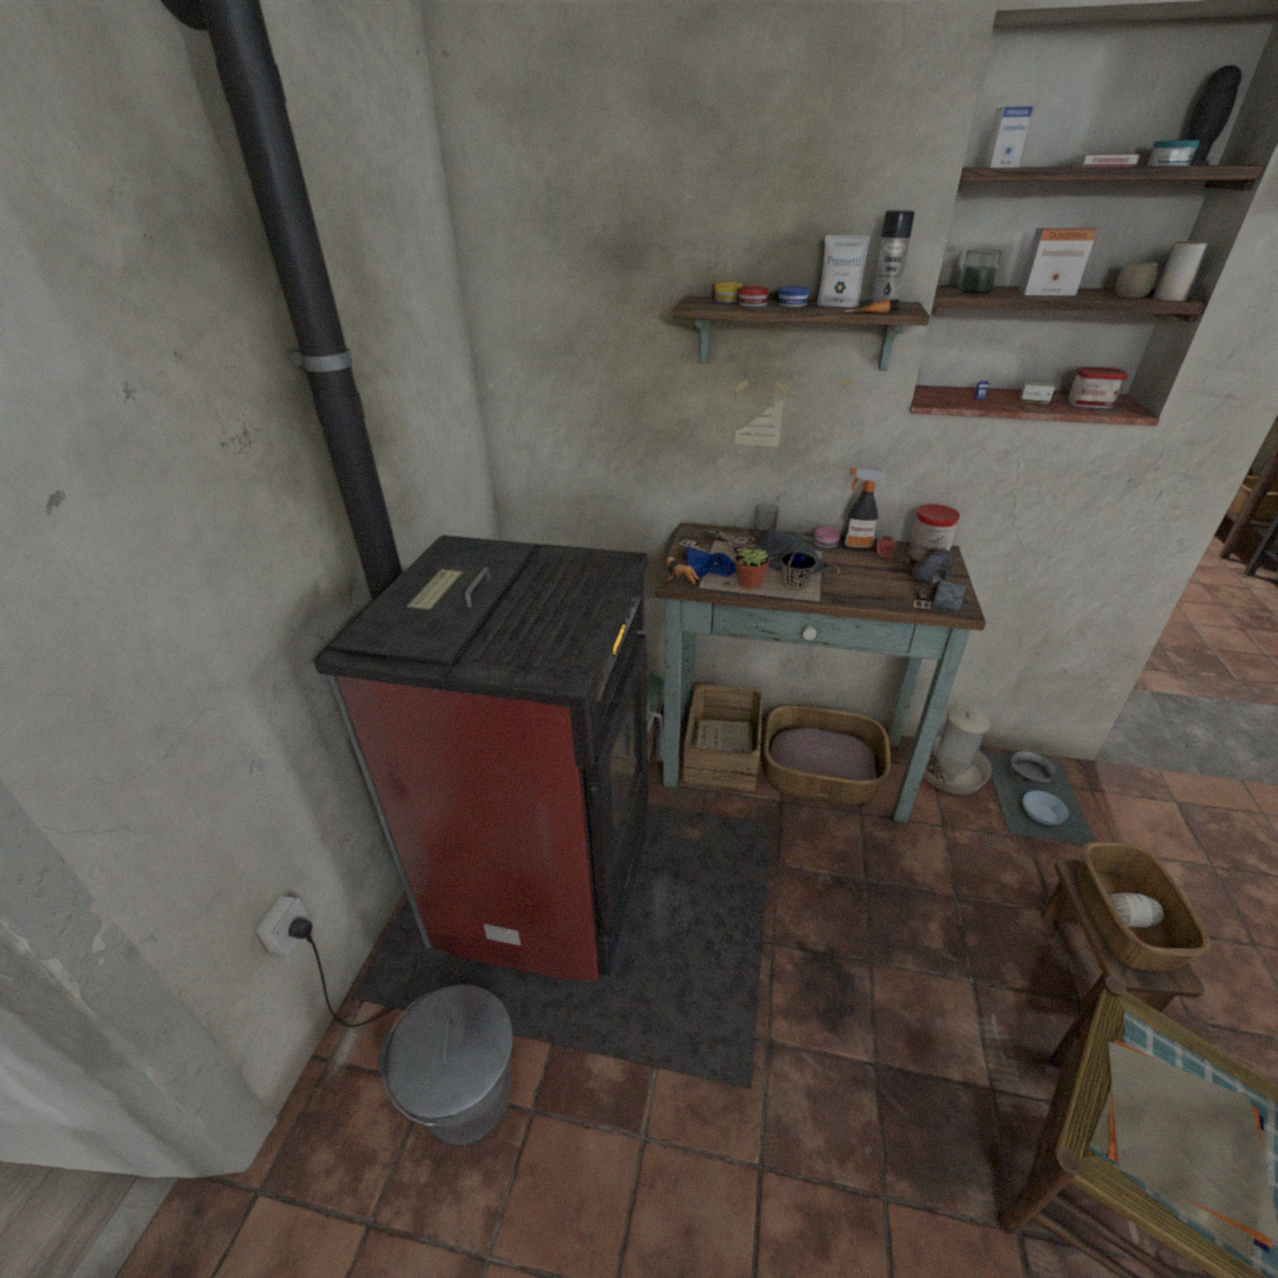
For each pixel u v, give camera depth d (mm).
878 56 1424
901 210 1493
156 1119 1221
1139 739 2413
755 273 1699
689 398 1911
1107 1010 1329
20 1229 1326
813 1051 1581
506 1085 1419
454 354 1870
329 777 1527
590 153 1627
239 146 1102
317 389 1258
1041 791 2161
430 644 1207
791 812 2157
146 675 1042
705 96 1520
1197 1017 1632
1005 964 1744
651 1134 1446
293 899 1400
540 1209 1344
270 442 1238
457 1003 1431
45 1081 1128
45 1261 1287
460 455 1969
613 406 1969
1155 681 2678
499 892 1506
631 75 1526
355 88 1356
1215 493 1770
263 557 1256
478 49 1558
